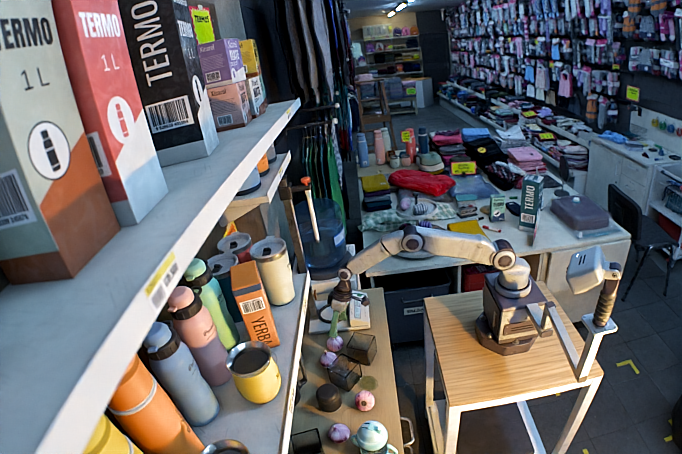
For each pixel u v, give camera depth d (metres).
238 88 0.852
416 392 2.100
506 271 1.112
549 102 5.077
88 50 0.323
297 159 2.445
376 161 3.483
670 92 2.739
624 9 3.058
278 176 1.093
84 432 0.172
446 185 2.647
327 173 2.061
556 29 4.292
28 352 0.216
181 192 0.492
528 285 1.130
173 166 0.644
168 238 0.361
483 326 1.267
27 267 0.303
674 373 1.741
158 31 0.545
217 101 0.849
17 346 0.223
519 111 5.506
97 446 0.302
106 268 0.321
